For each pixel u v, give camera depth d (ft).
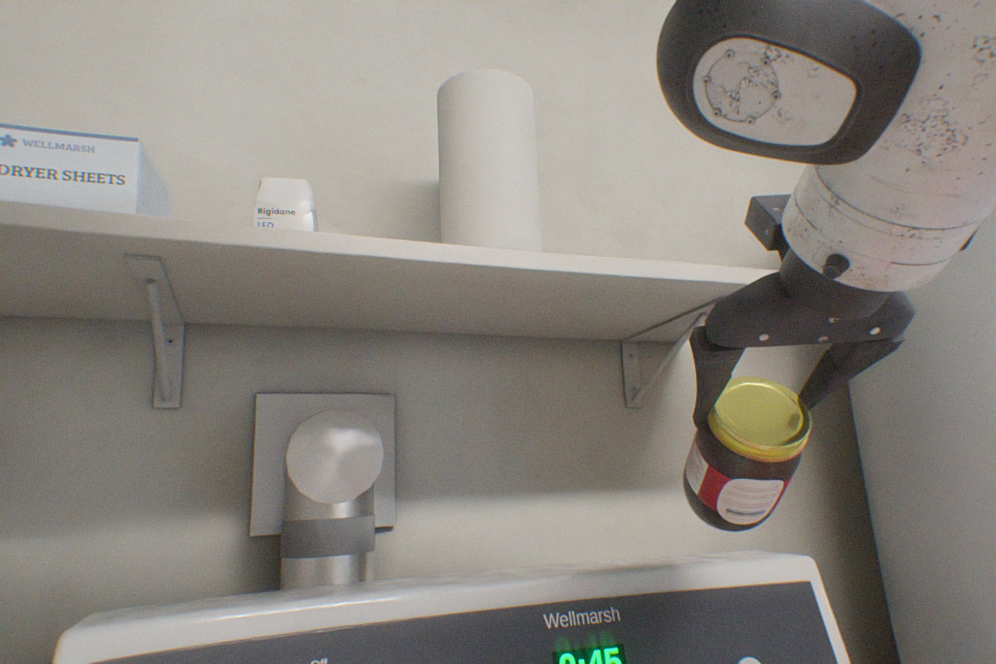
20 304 2.178
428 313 2.460
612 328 2.818
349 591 1.968
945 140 1.015
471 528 2.655
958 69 0.956
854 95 0.992
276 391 2.520
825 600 2.369
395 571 2.527
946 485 2.303
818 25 0.963
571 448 2.871
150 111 2.588
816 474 3.268
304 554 2.172
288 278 2.013
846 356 1.617
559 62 3.276
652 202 3.290
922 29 0.952
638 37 3.473
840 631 3.122
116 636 1.697
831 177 1.173
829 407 3.382
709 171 3.449
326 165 2.772
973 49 0.938
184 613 1.772
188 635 1.739
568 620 2.038
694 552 2.962
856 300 1.328
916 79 0.988
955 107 0.983
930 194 1.091
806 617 2.300
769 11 0.977
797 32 0.968
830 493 3.271
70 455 2.272
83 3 2.597
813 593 2.349
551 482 2.807
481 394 2.785
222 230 1.740
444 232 2.392
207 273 1.946
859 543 3.263
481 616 1.963
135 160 1.868
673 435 3.053
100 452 2.299
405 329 2.684
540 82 3.215
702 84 1.083
